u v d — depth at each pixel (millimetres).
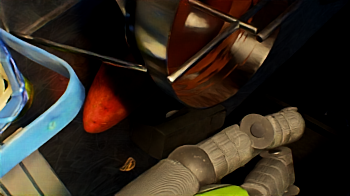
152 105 790
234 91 432
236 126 222
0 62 414
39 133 310
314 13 1073
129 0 361
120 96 625
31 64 580
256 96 2555
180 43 424
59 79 622
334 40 2764
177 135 755
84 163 731
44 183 679
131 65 424
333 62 2681
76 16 597
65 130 671
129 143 791
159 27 333
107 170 780
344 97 2505
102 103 630
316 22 1101
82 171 736
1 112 434
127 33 375
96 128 650
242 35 455
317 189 2114
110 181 799
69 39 605
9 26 531
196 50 446
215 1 434
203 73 442
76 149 704
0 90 447
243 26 375
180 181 196
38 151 642
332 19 2886
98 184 779
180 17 408
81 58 633
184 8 407
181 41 424
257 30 370
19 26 540
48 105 628
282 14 375
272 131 225
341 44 2735
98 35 637
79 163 723
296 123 232
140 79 617
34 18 549
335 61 2684
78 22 603
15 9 527
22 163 620
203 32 441
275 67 1051
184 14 410
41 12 553
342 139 2302
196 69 442
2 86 443
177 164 203
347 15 2892
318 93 2546
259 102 2543
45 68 598
